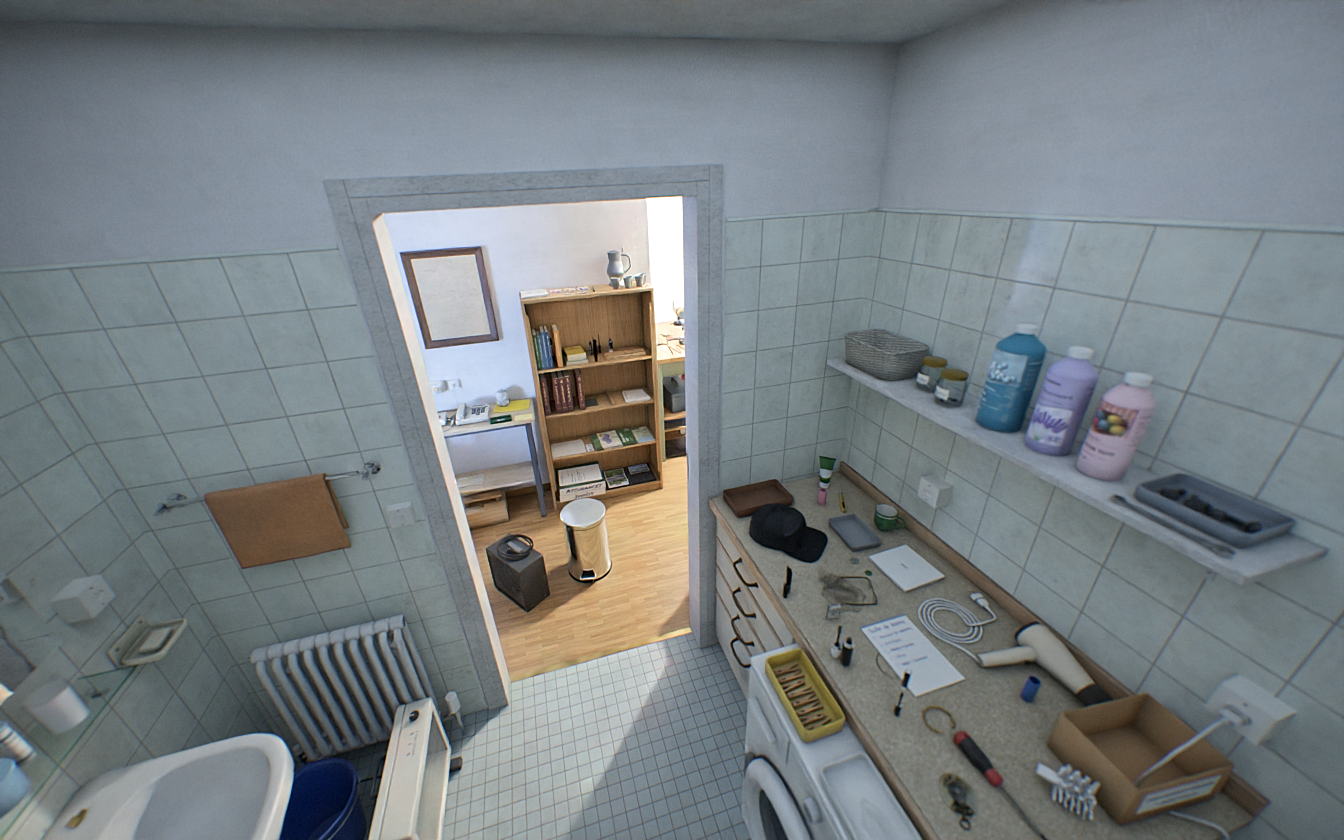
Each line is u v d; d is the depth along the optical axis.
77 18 0.939
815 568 1.541
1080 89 1.004
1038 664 1.191
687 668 2.204
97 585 1.174
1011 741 1.049
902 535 1.663
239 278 1.208
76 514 1.205
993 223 1.231
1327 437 0.759
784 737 1.161
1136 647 1.067
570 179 1.314
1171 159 0.885
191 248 1.158
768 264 1.590
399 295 1.375
